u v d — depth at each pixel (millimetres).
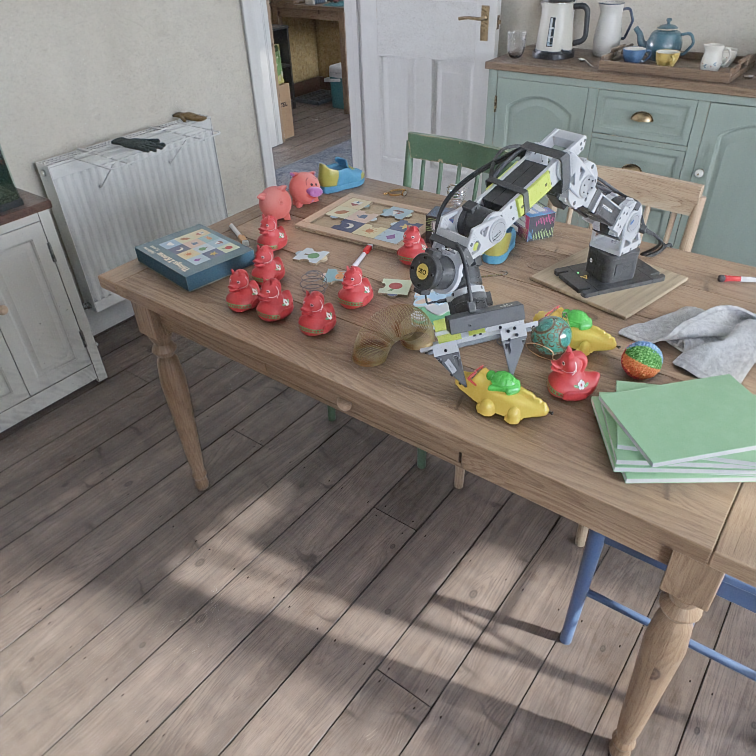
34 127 2309
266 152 3205
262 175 3259
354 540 1835
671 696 1450
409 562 1767
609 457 981
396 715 1438
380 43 3430
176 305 1442
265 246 1467
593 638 1569
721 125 2405
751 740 1370
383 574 1739
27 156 2323
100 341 2733
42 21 2212
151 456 2147
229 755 1382
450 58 3248
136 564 1794
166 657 1568
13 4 2125
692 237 1622
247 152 3130
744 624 1585
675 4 2689
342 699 1470
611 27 2733
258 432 2226
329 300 1436
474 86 3249
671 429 963
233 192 3145
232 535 1865
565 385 1097
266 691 1491
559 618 1615
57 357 2319
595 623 1601
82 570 1784
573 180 1145
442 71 3315
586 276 1442
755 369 1177
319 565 1770
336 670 1526
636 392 1043
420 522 1879
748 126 2355
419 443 1230
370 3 3347
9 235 2037
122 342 2721
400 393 1157
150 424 2280
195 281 1483
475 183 1944
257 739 1406
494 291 1443
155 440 2210
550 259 1558
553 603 1650
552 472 986
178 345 2687
